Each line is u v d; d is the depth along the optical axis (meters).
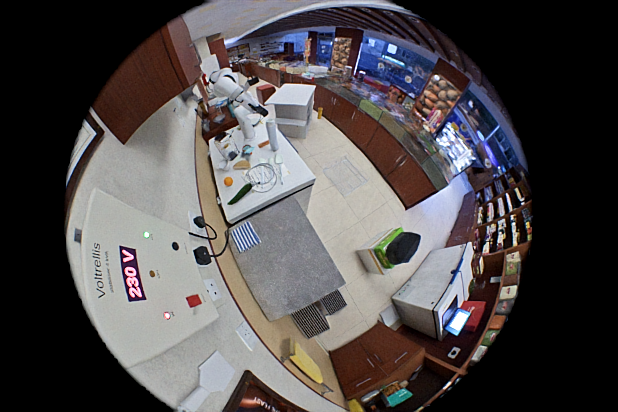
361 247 1.427
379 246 1.084
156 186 0.277
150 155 0.251
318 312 0.908
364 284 1.378
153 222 0.156
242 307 0.464
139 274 0.082
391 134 1.275
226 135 0.711
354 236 1.570
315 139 2.081
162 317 0.080
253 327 0.422
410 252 0.838
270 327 0.545
